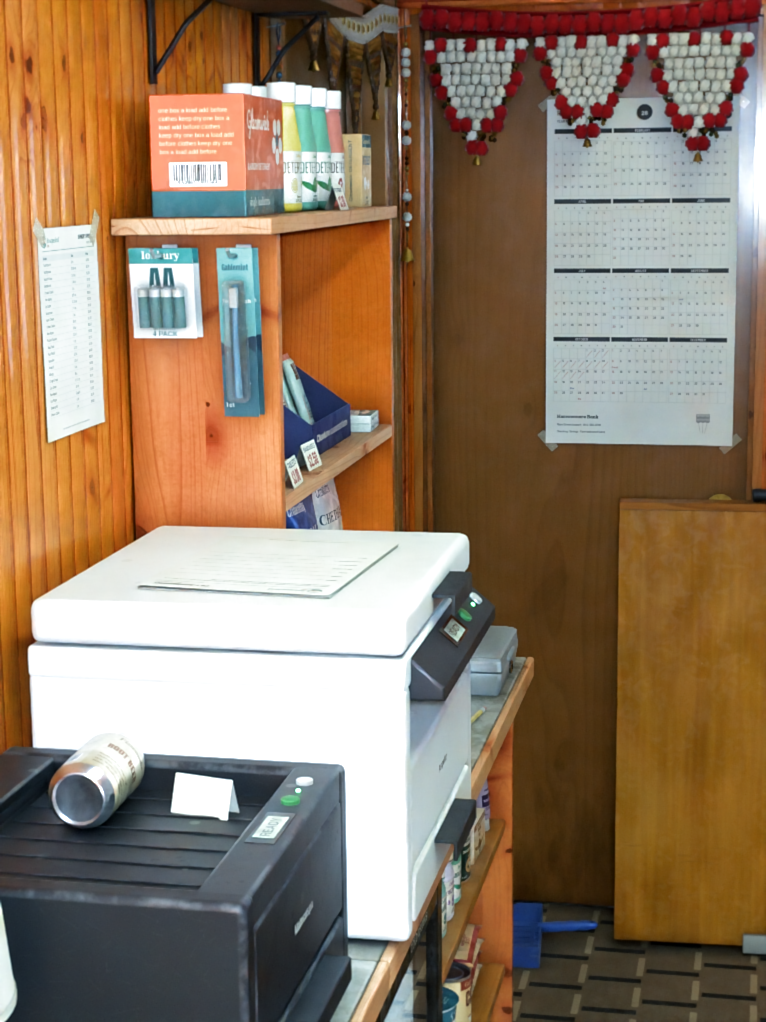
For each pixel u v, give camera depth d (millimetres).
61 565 2138
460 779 2223
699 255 3962
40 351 2056
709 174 3929
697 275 3970
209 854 1663
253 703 1894
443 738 2093
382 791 1882
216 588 1946
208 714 1906
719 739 3945
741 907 4005
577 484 4109
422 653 1919
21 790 1777
